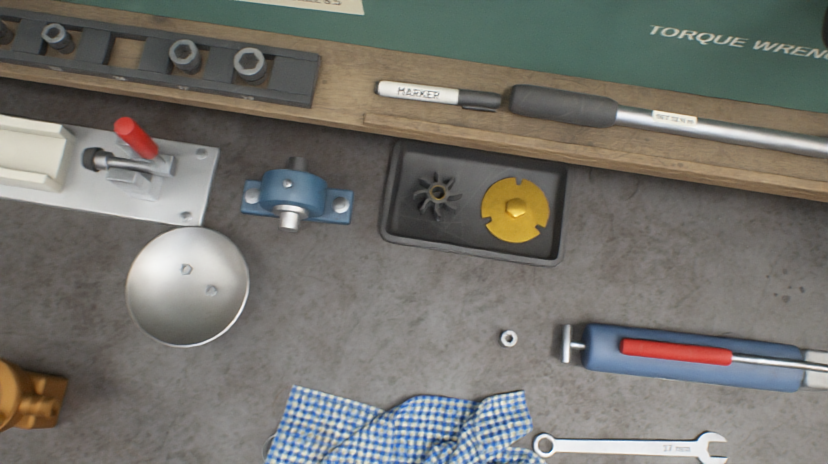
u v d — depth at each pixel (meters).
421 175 0.897
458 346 0.847
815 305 0.857
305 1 0.700
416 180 0.895
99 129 0.917
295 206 0.826
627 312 0.856
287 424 0.817
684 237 0.878
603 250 0.875
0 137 0.877
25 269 0.873
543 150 0.729
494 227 0.875
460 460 0.781
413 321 0.855
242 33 0.773
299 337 0.851
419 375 0.839
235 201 0.893
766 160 0.734
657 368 0.792
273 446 0.804
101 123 0.920
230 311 0.832
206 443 0.821
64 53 0.765
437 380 0.837
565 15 0.650
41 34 0.758
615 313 0.856
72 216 0.889
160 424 0.827
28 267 0.873
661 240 0.878
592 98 0.717
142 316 0.828
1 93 0.931
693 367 0.788
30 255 0.877
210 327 0.830
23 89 0.932
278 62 0.749
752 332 0.849
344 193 0.878
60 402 0.825
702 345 0.793
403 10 0.687
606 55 0.706
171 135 0.915
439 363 0.842
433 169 0.899
